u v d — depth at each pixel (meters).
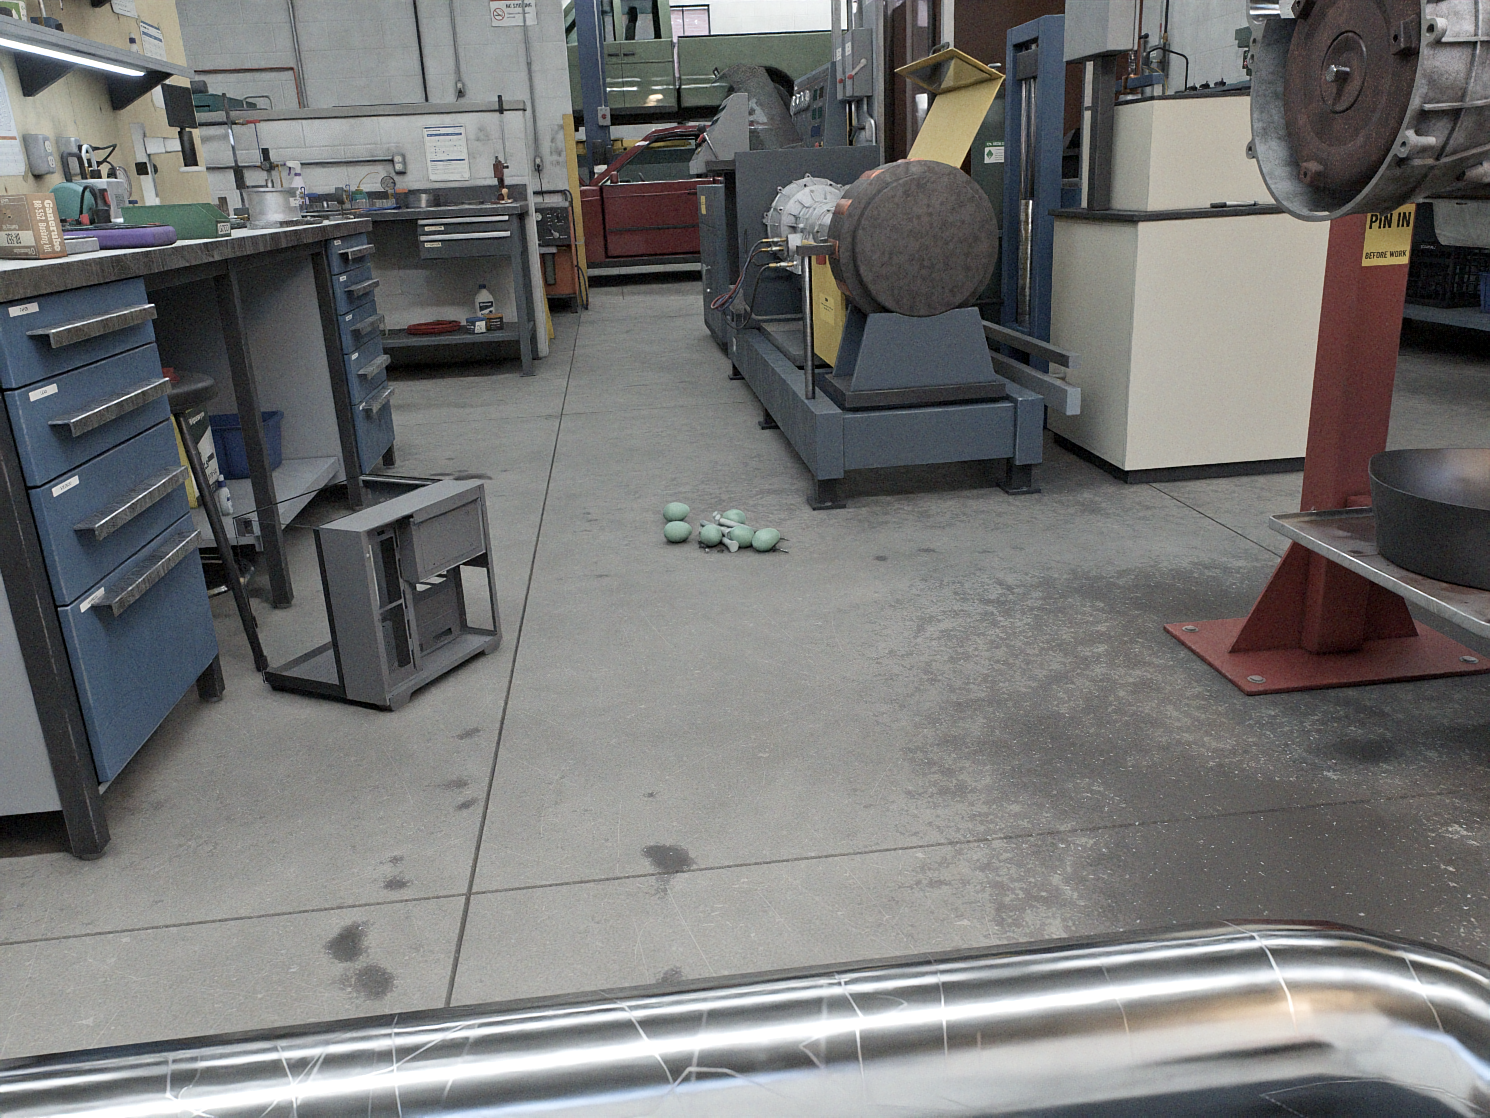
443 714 2.240
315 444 3.654
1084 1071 0.108
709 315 7.125
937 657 2.385
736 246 5.473
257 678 2.455
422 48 9.103
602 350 7.057
